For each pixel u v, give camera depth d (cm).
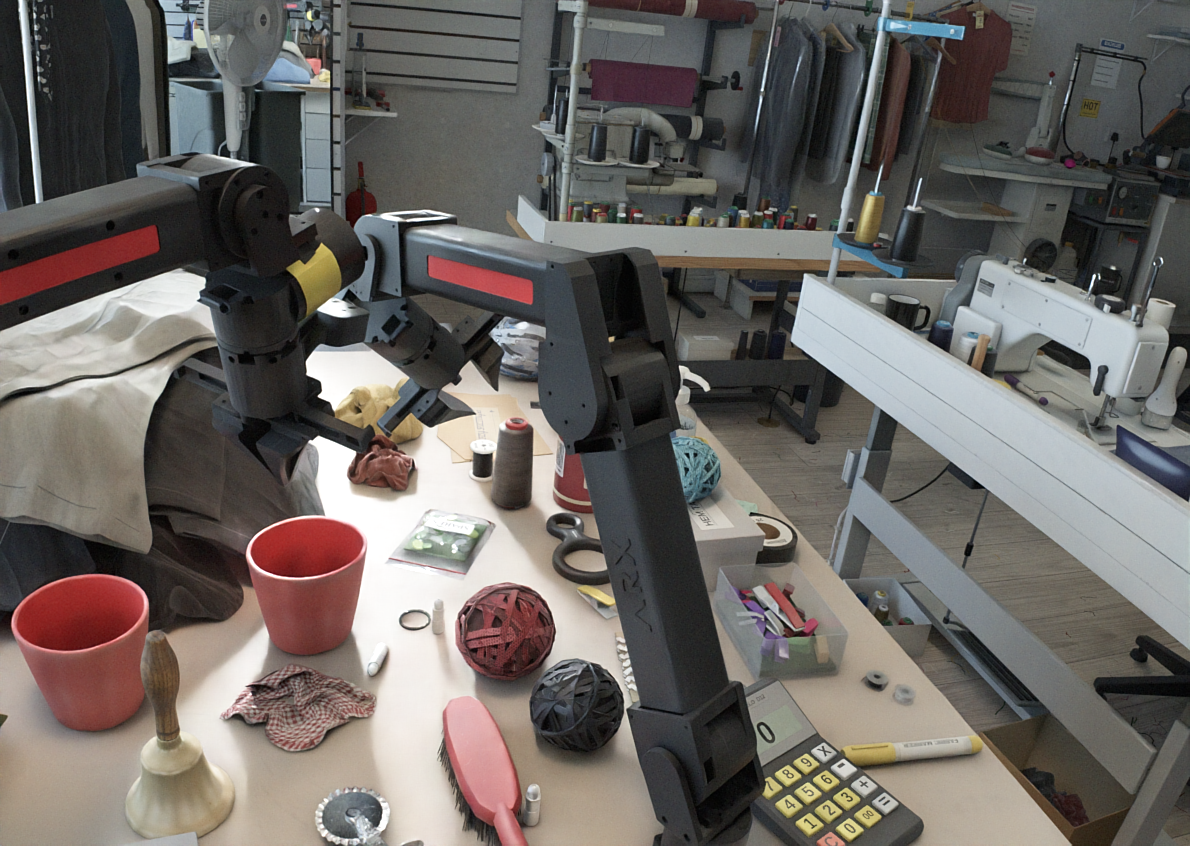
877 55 188.0
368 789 69.1
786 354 337.7
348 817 66.0
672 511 61.1
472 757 69.6
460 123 439.3
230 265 56.9
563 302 57.1
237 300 59.5
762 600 93.1
